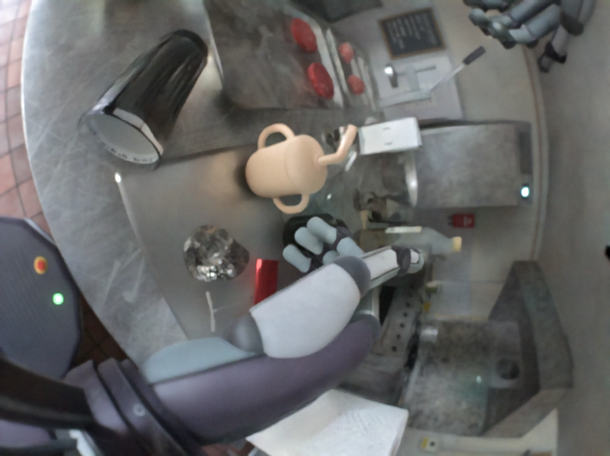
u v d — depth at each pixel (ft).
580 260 3.411
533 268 4.749
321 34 1.503
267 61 1.076
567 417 1.898
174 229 0.727
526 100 4.795
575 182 3.542
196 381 0.173
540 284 4.149
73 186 0.432
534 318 3.475
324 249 0.594
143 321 0.610
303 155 0.800
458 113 5.104
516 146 4.197
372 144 2.046
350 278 0.307
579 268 3.435
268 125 1.118
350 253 0.514
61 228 0.405
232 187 0.942
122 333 0.543
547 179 5.461
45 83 0.277
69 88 0.357
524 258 7.163
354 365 0.282
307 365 0.234
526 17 0.231
